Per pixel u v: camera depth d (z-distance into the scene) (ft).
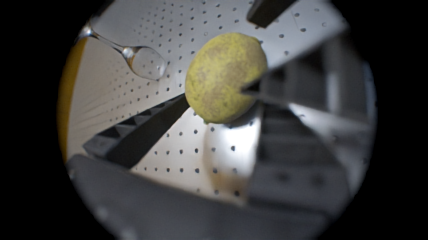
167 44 0.815
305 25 0.482
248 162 0.493
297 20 0.499
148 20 0.999
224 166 0.529
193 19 0.757
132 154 0.301
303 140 0.186
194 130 0.620
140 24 1.034
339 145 0.380
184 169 0.605
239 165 0.505
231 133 0.540
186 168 0.601
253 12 0.267
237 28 0.614
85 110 1.245
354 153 0.356
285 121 0.235
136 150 0.311
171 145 0.660
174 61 0.756
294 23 0.502
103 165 0.193
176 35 0.794
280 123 0.238
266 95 0.190
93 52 1.479
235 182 0.500
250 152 0.496
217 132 0.567
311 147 0.186
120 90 0.966
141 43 0.958
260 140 0.210
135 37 1.023
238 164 0.507
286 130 0.241
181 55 0.741
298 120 0.236
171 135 0.671
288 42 0.502
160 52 0.830
